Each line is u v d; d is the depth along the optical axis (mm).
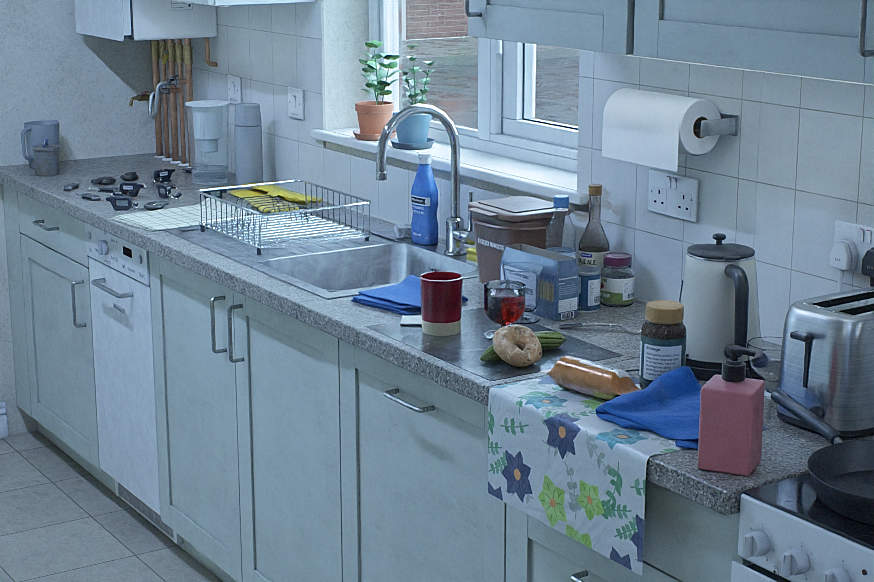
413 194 3823
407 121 4006
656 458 2363
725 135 3023
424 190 3794
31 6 4979
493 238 3362
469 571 2937
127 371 4301
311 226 4076
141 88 5233
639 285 3300
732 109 2997
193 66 5061
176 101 5044
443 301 3014
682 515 2381
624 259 3231
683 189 3132
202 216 4177
